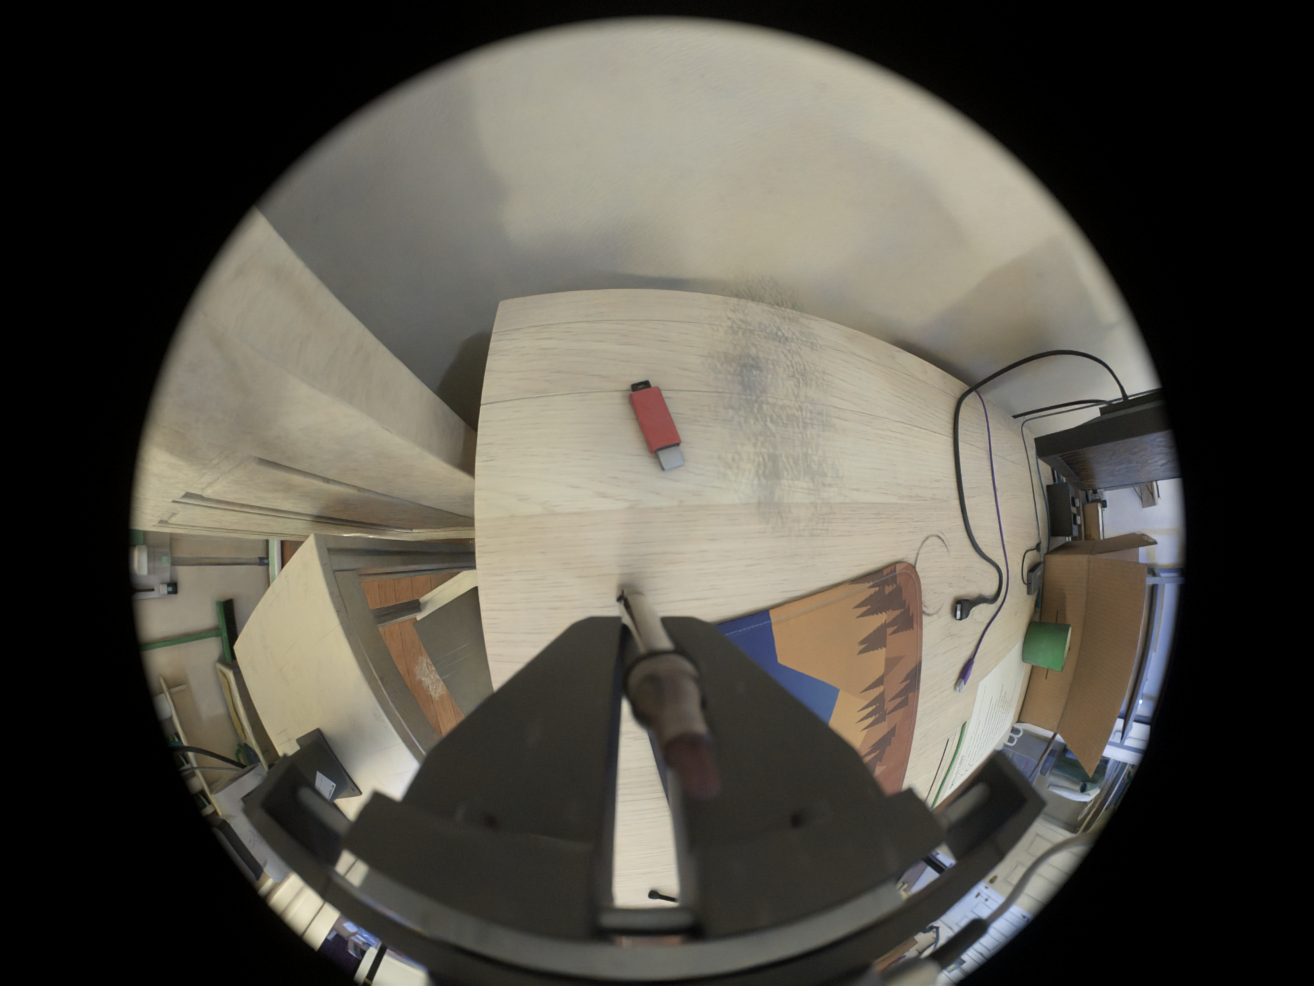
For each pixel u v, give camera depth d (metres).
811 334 0.194
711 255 0.202
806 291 0.237
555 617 0.164
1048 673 0.216
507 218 0.131
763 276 0.225
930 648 0.204
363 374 0.079
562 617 0.164
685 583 0.174
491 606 0.159
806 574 0.184
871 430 0.198
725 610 0.176
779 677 0.177
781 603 0.181
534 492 0.164
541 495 0.164
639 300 0.176
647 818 0.166
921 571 0.202
